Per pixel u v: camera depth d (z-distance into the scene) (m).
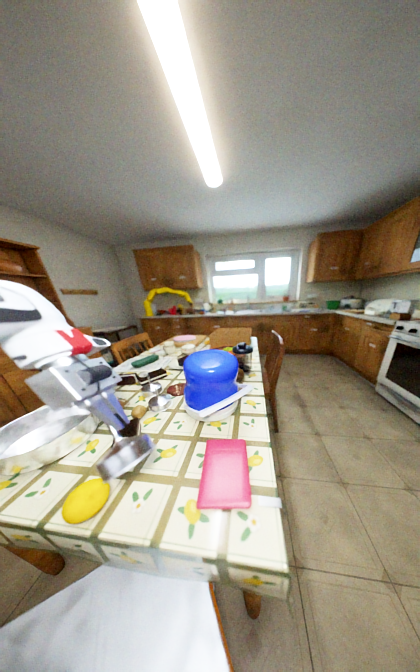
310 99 0.796
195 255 2.430
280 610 0.494
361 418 1.224
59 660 0.225
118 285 2.811
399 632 0.455
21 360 0.228
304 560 0.584
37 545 0.300
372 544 0.614
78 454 0.401
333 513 0.705
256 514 0.277
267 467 0.352
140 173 1.213
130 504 0.298
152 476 0.345
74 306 2.102
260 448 0.396
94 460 0.384
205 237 2.532
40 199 1.462
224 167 1.191
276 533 0.254
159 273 2.523
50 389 0.227
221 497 0.294
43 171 1.157
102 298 2.502
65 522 0.277
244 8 0.536
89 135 0.922
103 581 0.287
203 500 0.291
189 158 1.102
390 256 1.649
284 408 1.367
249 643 0.449
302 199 1.639
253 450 0.392
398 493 0.764
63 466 0.374
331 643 0.444
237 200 1.608
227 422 0.482
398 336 1.219
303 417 1.259
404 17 0.568
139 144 0.988
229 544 0.245
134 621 0.250
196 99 0.731
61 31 0.566
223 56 0.641
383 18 0.568
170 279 2.538
